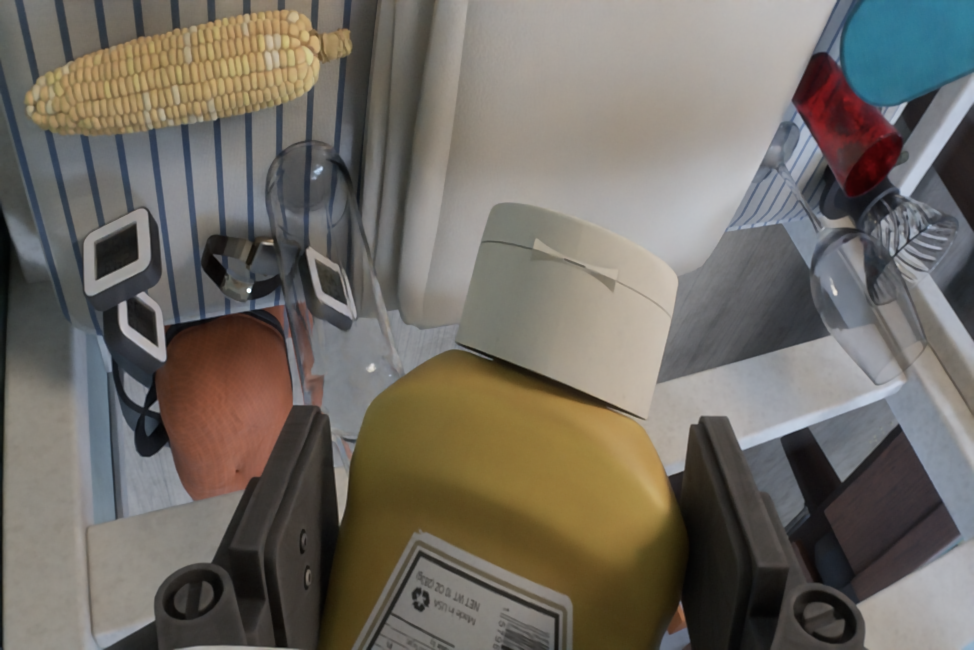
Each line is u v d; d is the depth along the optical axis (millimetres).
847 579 1819
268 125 492
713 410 731
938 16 522
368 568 132
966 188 1559
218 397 817
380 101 492
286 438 131
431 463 128
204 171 497
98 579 512
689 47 518
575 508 122
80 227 486
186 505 558
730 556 111
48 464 531
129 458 1553
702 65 536
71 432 549
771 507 127
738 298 2122
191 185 500
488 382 128
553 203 587
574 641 123
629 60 507
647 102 544
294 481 123
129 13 400
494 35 453
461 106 489
